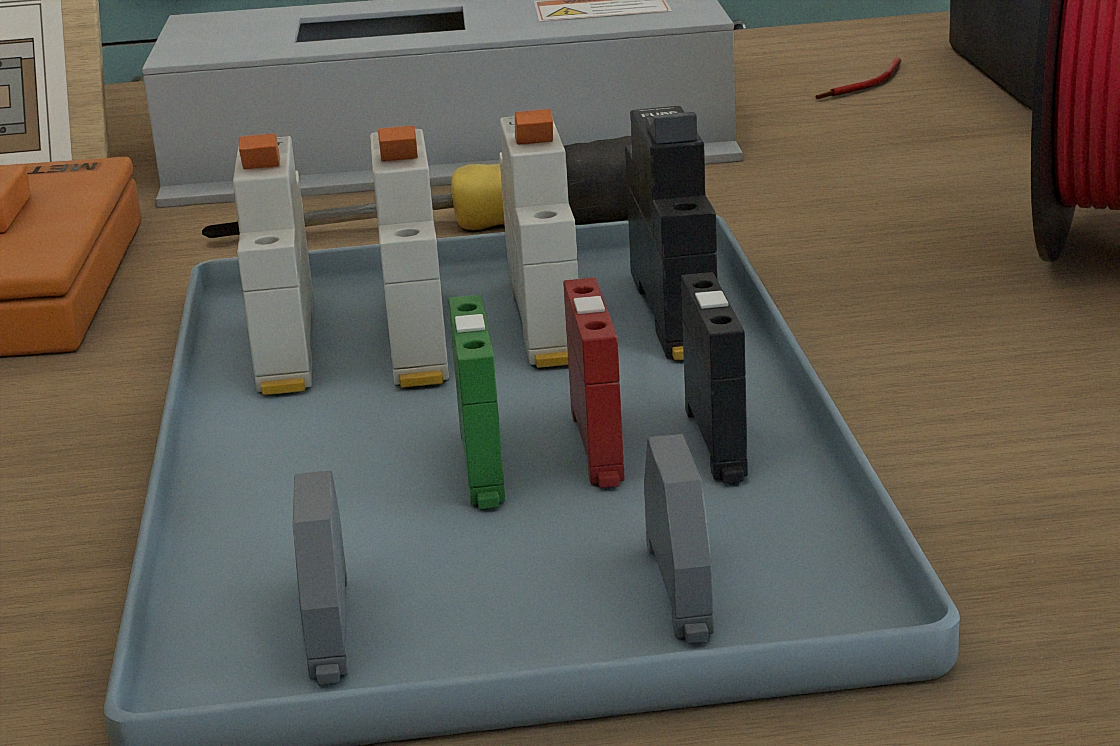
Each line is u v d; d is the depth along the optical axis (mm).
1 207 679
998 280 663
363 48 799
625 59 803
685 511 446
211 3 2264
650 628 459
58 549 522
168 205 796
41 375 636
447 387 600
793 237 716
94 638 477
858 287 665
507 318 650
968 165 783
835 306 650
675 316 602
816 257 695
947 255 689
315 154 810
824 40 989
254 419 586
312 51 799
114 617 486
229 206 792
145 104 952
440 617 470
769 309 611
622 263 693
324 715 419
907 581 467
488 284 682
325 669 442
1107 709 422
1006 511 509
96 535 528
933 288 660
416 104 805
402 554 501
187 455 564
